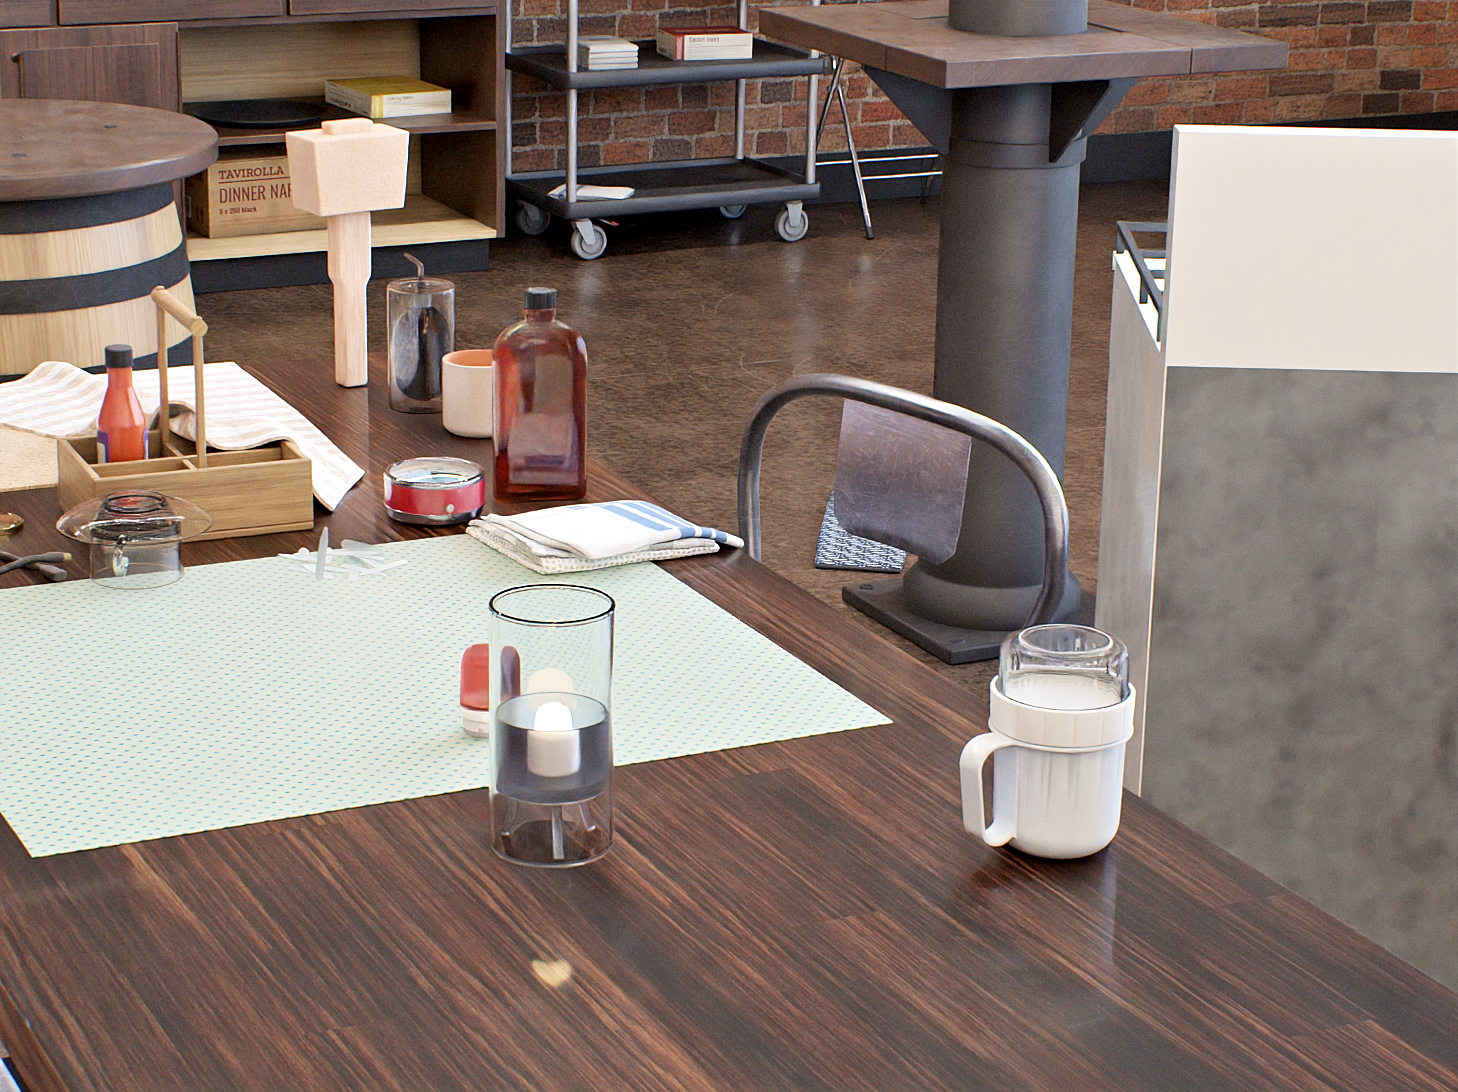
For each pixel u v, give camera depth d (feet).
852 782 7.946
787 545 20.027
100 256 15.759
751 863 7.433
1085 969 6.903
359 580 9.432
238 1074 6.341
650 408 23.240
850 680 8.680
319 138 11.282
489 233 27.403
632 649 8.879
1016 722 7.358
